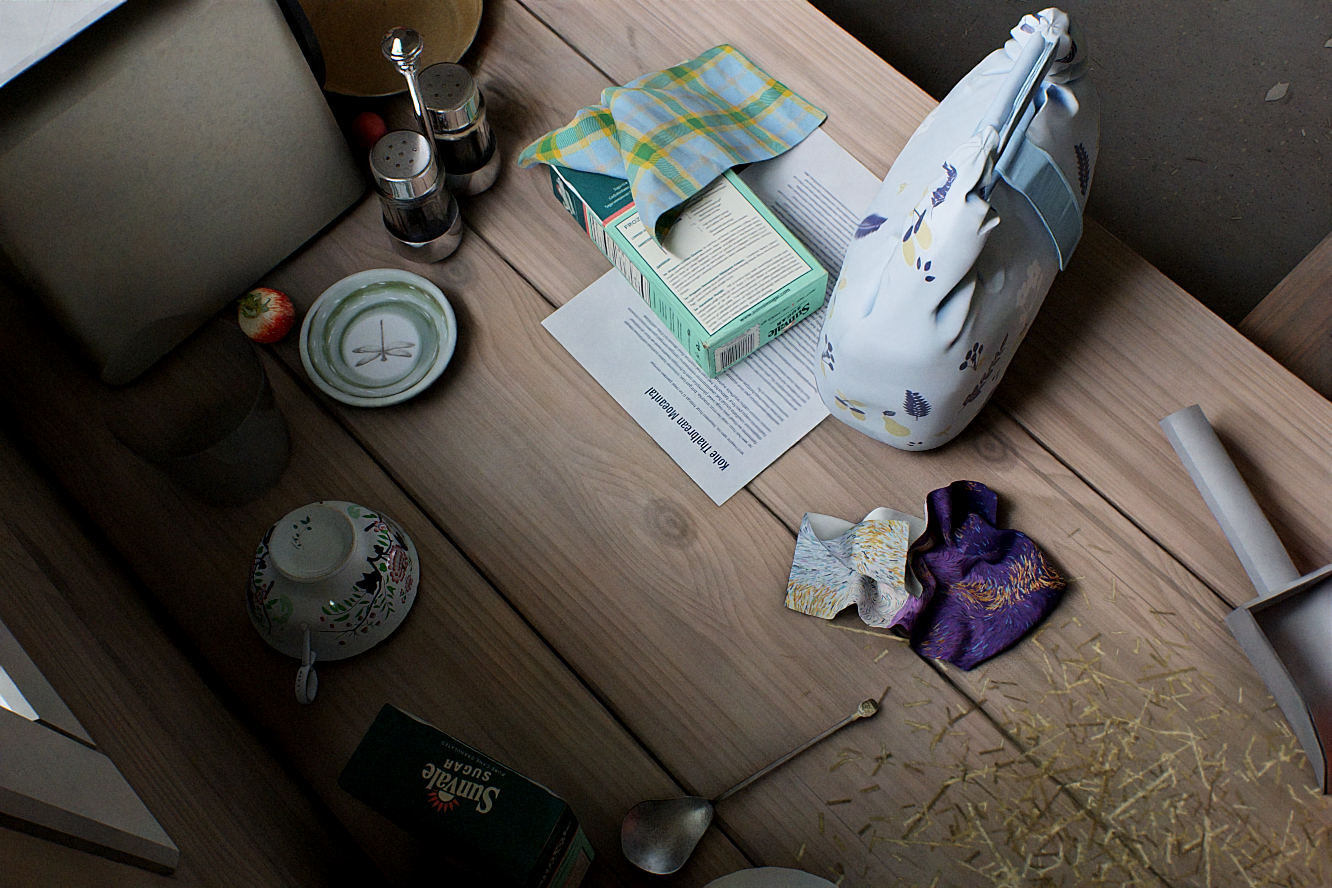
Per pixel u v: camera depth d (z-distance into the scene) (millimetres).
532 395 801
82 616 506
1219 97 1982
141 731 434
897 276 645
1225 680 723
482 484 777
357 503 773
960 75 2006
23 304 833
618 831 693
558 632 738
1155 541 764
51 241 682
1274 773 702
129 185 698
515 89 899
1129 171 1928
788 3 928
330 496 775
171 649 665
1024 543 738
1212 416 789
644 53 910
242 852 427
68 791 275
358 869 656
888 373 681
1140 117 1969
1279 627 733
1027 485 773
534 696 724
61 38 594
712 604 744
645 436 788
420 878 685
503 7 930
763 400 796
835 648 733
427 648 736
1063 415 791
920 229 628
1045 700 720
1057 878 680
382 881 687
